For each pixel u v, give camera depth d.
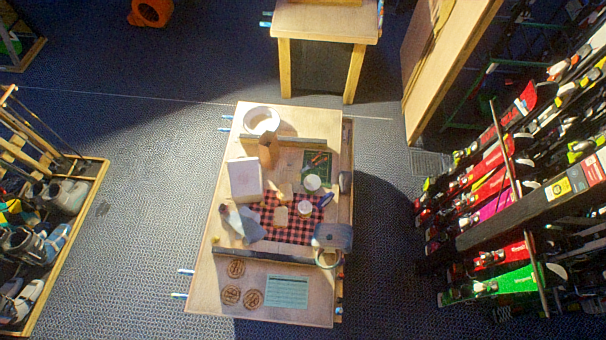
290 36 2.332
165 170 2.757
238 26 3.736
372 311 2.220
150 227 2.499
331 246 1.477
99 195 2.625
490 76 3.389
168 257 2.385
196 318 2.176
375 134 2.985
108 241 2.438
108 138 2.915
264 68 3.395
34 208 2.443
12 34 3.357
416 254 2.435
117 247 2.411
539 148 1.540
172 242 2.437
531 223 1.256
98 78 3.288
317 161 1.846
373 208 2.606
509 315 2.035
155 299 2.237
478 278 2.353
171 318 2.174
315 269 1.543
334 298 1.485
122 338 2.109
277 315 1.438
